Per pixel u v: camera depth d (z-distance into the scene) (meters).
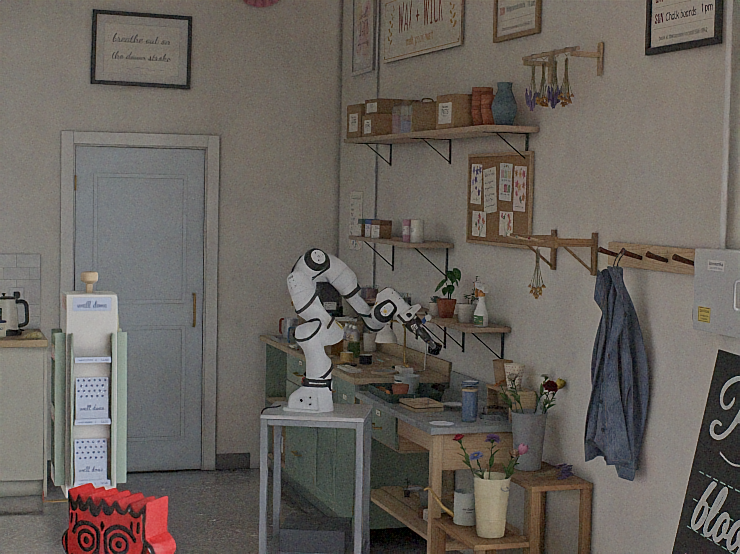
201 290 8.519
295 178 8.657
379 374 6.871
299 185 8.668
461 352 6.753
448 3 6.864
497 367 6.005
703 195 4.645
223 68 8.465
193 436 8.564
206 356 8.538
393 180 7.735
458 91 6.790
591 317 5.432
